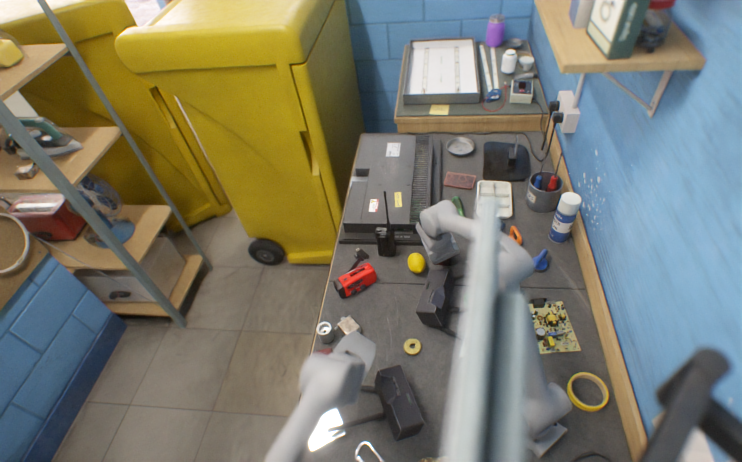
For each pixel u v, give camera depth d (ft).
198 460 5.691
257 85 5.143
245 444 5.781
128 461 5.757
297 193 6.456
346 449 3.177
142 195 7.823
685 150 2.569
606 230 3.748
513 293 1.249
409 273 4.235
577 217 4.300
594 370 3.424
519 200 4.801
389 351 3.684
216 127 5.747
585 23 2.729
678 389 1.326
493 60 6.653
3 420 5.202
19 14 5.541
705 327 2.348
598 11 2.516
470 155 5.421
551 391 2.870
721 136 2.244
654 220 2.921
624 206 3.395
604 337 3.536
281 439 1.738
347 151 6.965
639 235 3.134
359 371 2.266
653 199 2.940
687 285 2.523
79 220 6.442
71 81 6.145
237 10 4.951
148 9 18.123
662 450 1.176
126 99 6.661
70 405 6.127
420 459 3.090
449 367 3.542
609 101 3.734
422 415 3.298
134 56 4.958
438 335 3.749
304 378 2.016
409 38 7.546
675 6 2.708
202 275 7.872
